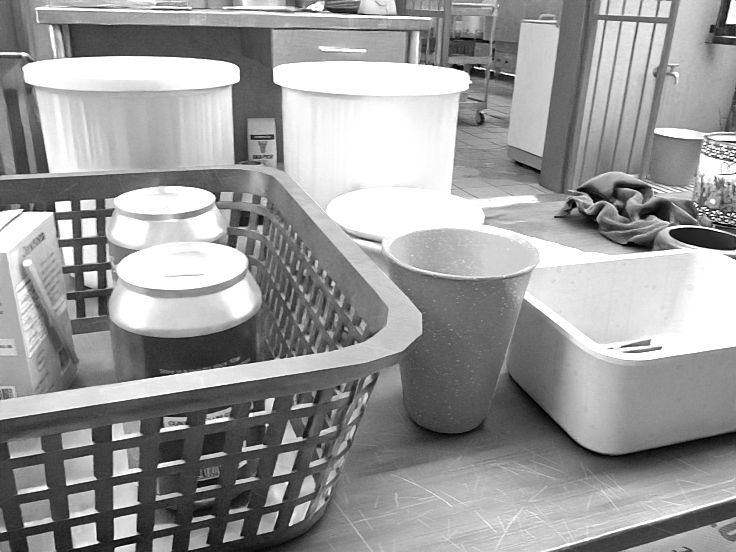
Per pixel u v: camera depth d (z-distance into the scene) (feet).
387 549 0.980
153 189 1.296
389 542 0.993
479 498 1.088
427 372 1.177
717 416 1.222
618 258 1.494
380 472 1.140
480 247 1.290
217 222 1.227
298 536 0.999
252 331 0.946
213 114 1.685
